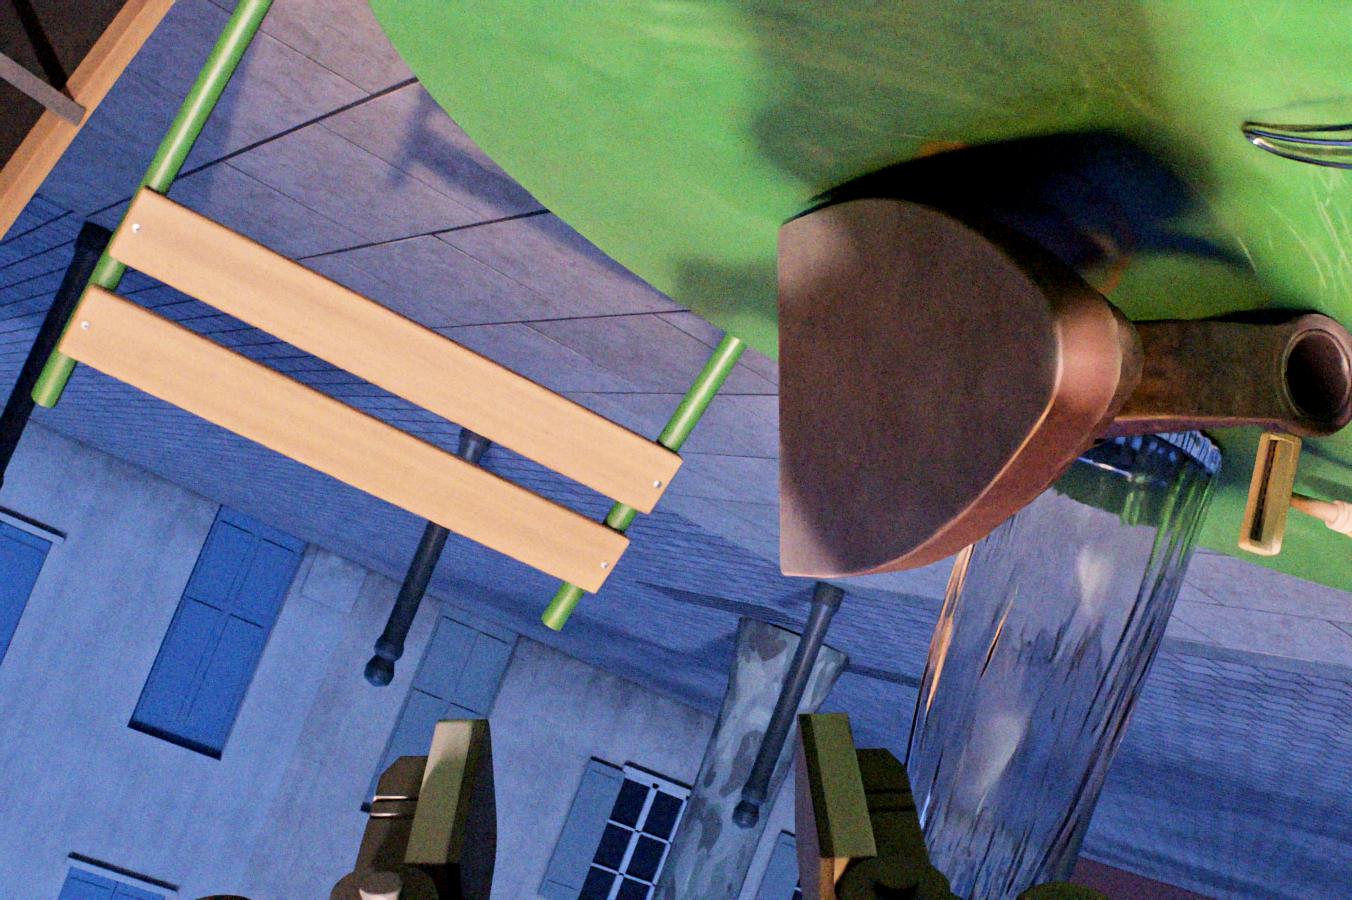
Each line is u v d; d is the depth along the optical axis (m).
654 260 0.611
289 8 2.507
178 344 1.008
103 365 1.000
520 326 3.988
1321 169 0.356
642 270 0.629
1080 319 0.364
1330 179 0.358
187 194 3.957
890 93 0.404
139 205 0.964
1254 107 0.342
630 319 3.551
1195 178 0.384
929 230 0.416
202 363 1.018
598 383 4.273
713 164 0.495
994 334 0.386
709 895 7.914
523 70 0.478
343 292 1.023
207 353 1.016
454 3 0.449
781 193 0.497
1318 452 0.534
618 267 3.207
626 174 0.532
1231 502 0.627
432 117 2.761
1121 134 0.378
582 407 1.107
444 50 0.485
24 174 1.581
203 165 3.635
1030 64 0.363
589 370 4.167
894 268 0.434
